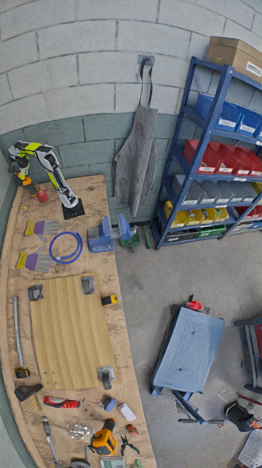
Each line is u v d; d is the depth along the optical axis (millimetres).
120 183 1411
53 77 563
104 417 485
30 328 694
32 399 461
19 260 861
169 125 973
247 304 1637
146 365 1320
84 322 726
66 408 491
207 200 1261
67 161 1103
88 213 1068
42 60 452
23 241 940
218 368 1270
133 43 466
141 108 790
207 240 2059
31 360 606
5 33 212
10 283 801
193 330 1356
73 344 665
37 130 824
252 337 1252
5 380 467
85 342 676
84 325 718
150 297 1680
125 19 328
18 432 293
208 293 1714
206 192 1372
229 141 1109
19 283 808
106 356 649
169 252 1949
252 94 696
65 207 1005
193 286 1753
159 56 542
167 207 1553
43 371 571
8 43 277
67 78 592
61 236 975
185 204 1262
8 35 232
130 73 631
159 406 1072
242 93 708
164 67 605
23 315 723
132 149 1080
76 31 354
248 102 764
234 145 1132
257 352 1156
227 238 2093
